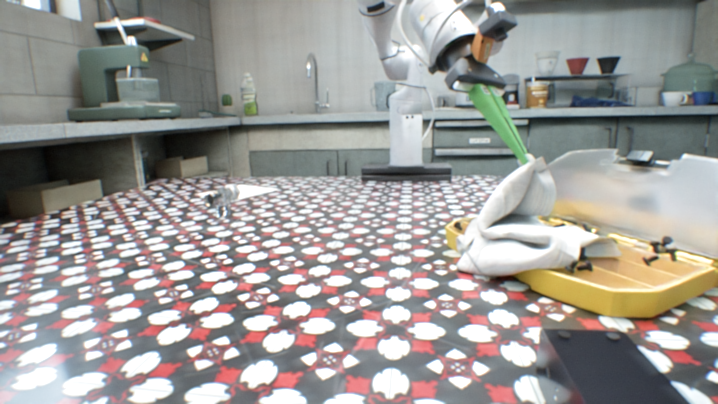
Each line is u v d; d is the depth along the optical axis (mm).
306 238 634
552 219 579
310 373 301
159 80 2021
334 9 2433
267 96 2598
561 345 251
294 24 2484
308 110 2580
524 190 483
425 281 460
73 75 1494
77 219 796
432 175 1118
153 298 434
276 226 707
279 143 2029
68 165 1352
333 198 929
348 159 1997
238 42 2554
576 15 2258
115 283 477
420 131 1116
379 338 346
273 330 364
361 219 738
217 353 330
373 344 337
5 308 416
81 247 617
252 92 2217
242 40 2547
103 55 1401
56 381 296
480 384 283
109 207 900
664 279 399
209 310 404
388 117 1882
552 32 2293
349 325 369
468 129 1889
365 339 345
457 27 536
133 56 1387
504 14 491
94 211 864
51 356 328
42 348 340
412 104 1084
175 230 699
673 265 431
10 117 1250
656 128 1774
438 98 2350
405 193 962
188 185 1167
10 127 827
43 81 1367
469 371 298
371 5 920
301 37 2494
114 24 1563
